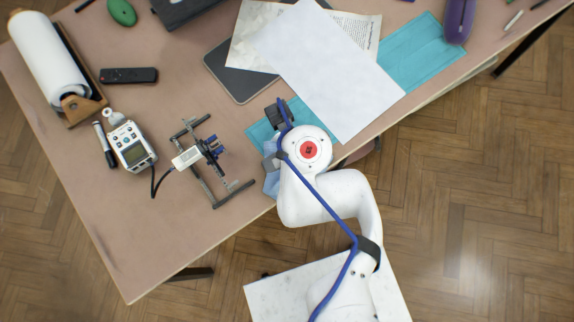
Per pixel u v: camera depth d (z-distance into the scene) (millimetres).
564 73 1732
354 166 1683
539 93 1716
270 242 1624
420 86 989
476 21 1025
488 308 1514
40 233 1691
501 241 1572
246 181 954
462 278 1546
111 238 939
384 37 1029
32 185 1747
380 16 1030
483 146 1672
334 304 471
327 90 999
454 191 1632
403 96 984
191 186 959
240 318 1557
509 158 1653
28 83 1057
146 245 929
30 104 1041
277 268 1596
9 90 1873
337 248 1602
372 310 478
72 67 962
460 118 1709
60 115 1012
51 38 976
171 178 967
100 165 987
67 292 1622
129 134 947
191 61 1045
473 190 1628
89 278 1631
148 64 1050
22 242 1686
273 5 1067
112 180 975
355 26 1039
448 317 1514
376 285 1040
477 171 1647
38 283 1638
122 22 1068
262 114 995
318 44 1029
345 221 1627
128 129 948
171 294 1595
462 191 1630
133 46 1067
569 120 1679
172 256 919
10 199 1737
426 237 1592
